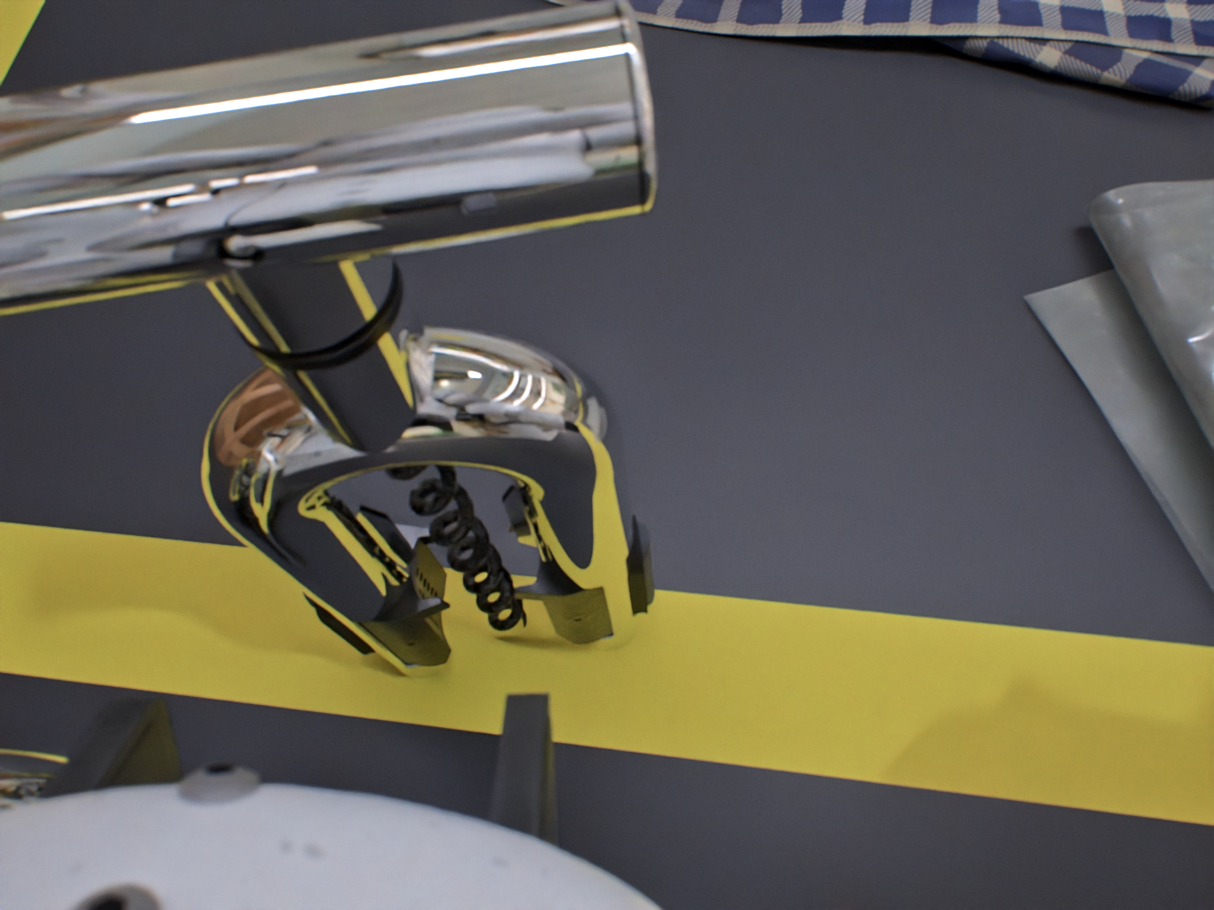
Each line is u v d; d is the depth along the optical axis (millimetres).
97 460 248
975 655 207
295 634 222
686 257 262
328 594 155
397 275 96
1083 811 191
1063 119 273
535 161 74
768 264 258
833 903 188
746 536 224
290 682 217
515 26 74
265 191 74
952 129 274
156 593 230
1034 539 218
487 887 53
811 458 231
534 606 220
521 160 74
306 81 73
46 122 74
